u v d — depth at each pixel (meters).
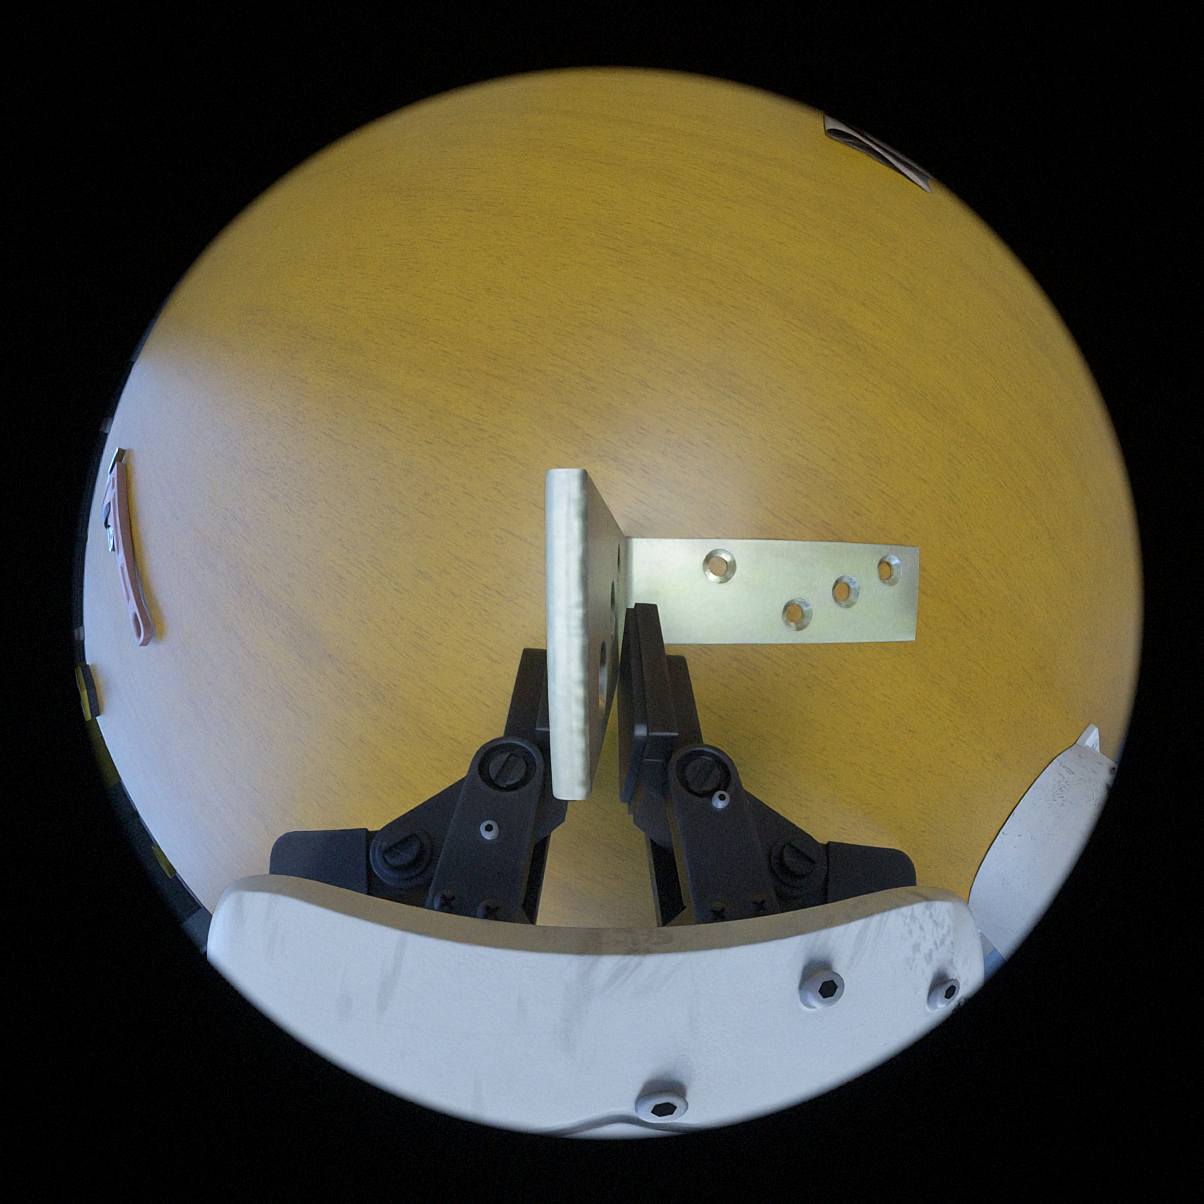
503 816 0.052
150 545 0.185
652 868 0.067
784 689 0.152
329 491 0.162
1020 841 0.124
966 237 0.110
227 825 0.199
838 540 0.144
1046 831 0.108
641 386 0.146
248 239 0.155
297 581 0.168
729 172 0.128
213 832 0.205
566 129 0.131
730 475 0.146
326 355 0.157
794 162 0.122
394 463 0.158
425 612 0.162
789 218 0.129
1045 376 0.117
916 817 0.150
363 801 0.176
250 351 0.161
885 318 0.131
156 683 0.197
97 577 0.213
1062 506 0.126
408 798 0.172
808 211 0.127
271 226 0.152
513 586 0.158
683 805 0.056
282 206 0.149
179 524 0.178
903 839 0.152
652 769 0.067
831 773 0.153
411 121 0.132
